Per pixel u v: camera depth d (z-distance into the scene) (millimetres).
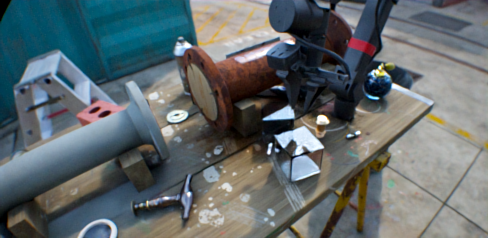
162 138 493
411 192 1381
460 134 1727
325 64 765
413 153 1608
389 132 646
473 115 1892
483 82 2298
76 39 2317
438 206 1295
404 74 1269
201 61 527
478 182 1389
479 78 2362
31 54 2114
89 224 455
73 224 475
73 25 2245
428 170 1494
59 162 434
